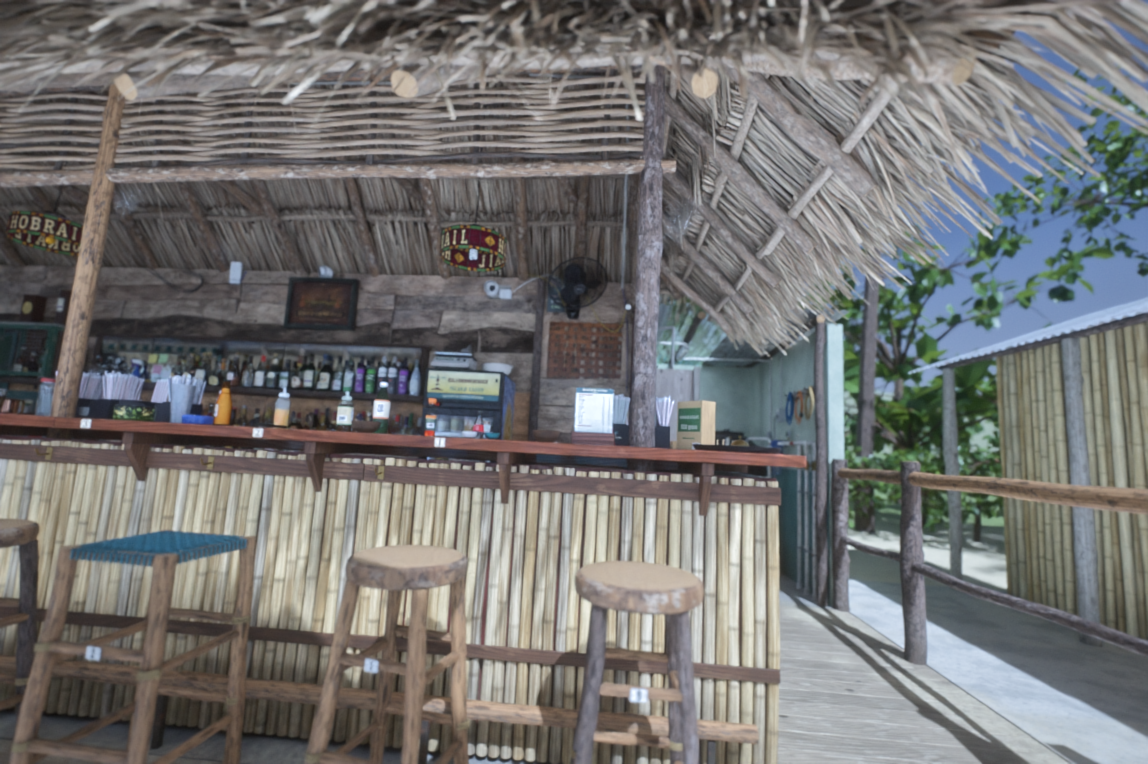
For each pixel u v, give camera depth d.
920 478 3.031
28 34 1.298
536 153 2.329
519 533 1.945
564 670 1.885
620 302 4.346
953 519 4.972
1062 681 2.870
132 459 2.027
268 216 4.264
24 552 1.707
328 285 4.481
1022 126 1.585
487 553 1.953
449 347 4.431
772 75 1.957
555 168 2.293
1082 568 3.571
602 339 4.366
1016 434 4.757
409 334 4.473
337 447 2.105
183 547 1.494
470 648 1.895
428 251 4.493
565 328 4.401
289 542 2.006
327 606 1.963
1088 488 1.960
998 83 1.367
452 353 3.759
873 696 2.568
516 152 2.328
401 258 4.553
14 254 4.772
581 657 1.863
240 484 2.066
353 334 4.506
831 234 2.307
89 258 2.393
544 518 1.946
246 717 1.931
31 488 2.117
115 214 4.482
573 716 1.747
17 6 1.265
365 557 1.487
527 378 4.317
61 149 2.487
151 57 1.307
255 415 4.239
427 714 1.604
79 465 2.105
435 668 1.452
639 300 2.176
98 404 2.441
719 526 1.902
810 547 4.542
